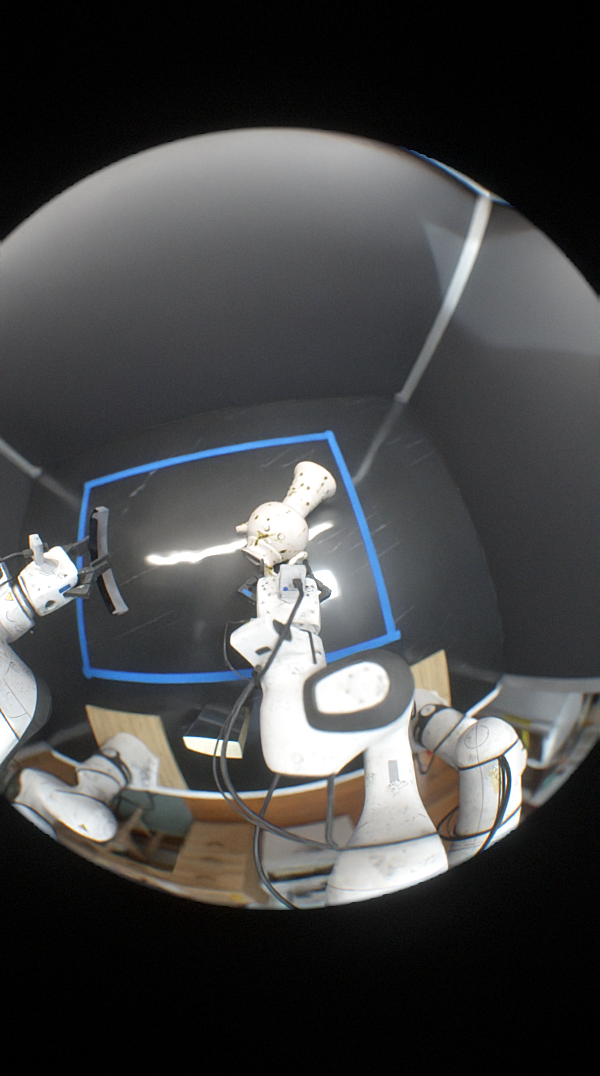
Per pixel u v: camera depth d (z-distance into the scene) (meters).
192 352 0.552
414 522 0.646
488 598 0.545
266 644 0.237
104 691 0.427
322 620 0.542
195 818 0.558
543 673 0.260
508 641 0.453
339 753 0.131
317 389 0.798
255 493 0.672
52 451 0.666
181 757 0.371
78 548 0.326
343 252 0.308
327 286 0.415
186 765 0.360
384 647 0.511
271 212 0.195
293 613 0.245
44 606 0.210
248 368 0.659
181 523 0.633
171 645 0.505
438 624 0.526
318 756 0.132
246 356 0.614
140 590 0.556
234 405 0.800
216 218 0.191
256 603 0.355
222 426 0.773
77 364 0.422
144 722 0.399
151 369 0.558
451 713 0.284
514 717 0.406
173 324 0.447
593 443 0.142
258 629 0.234
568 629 0.217
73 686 0.413
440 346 0.555
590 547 0.183
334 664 0.200
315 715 0.157
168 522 0.633
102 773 0.184
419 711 0.354
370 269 0.352
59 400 0.493
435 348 0.582
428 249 0.239
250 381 0.712
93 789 0.120
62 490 0.674
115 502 0.656
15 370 0.291
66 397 0.500
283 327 0.536
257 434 0.758
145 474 0.696
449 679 0.456
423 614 0.540
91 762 0.199
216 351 0.572
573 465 0.222
